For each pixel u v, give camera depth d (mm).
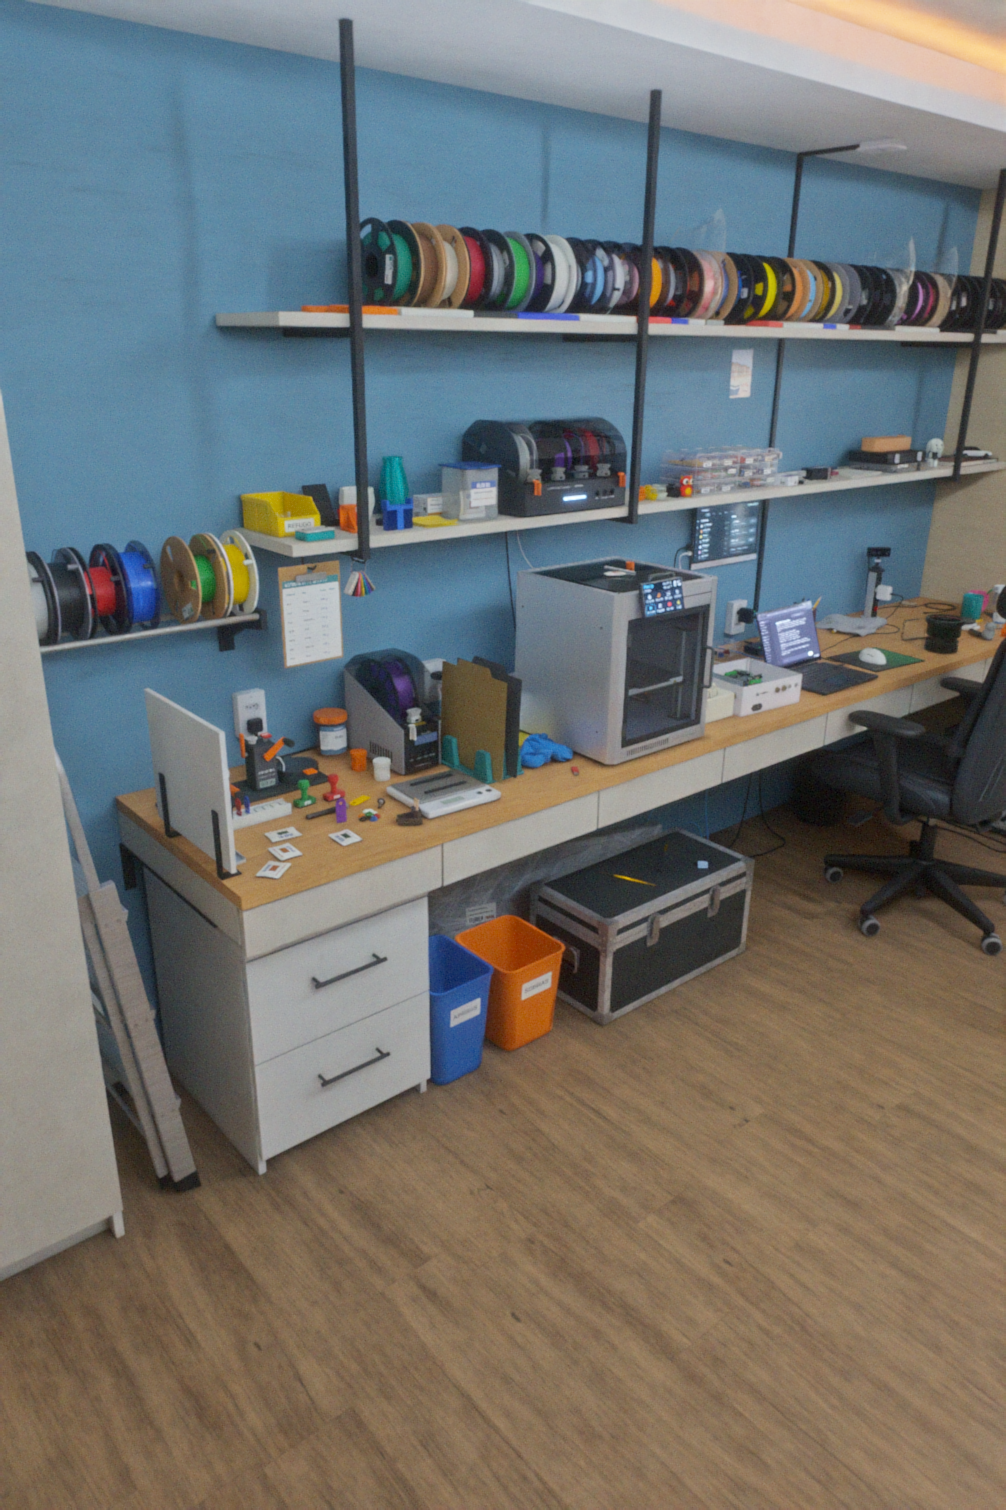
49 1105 2088
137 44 2154
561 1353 2056
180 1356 2040
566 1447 1881
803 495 4020
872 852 4121
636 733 2904
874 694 3492
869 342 4014
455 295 2538
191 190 2300
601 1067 2873
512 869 3331
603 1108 2718
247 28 2173
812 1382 2005
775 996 3197
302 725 2870
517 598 2905
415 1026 2652
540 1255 2277
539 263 2667
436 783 2607
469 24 2127
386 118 2537
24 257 2132
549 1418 1931
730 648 3917
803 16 2672
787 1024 3066
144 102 2192
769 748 3196
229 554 2405
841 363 3940
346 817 2456
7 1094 2024
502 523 2743
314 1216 2371
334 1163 2525
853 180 3691
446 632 3099
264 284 2461
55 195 2136
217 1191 2437
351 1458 1857
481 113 2695
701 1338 2091
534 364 3028
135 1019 2216
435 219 2697
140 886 2695
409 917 2533
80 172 2153
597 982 3014
